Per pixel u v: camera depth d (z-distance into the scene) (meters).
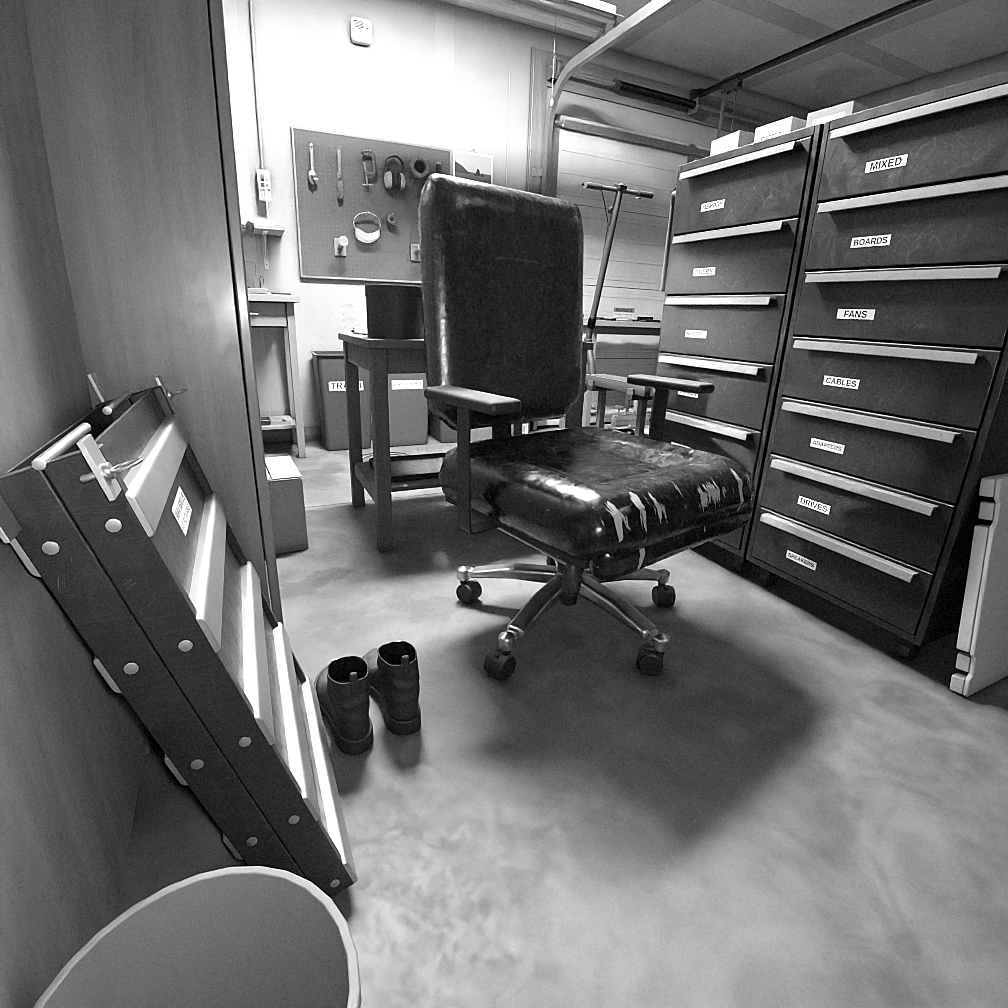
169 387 0.926
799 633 1.525
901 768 1.054
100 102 0.773
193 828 0.884
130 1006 0.487
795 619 1.598
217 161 0.856
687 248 1.867
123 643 0.547
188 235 0.871
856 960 0.720
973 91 1.089
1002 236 1.077
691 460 1.375
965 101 1.079
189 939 0.520
